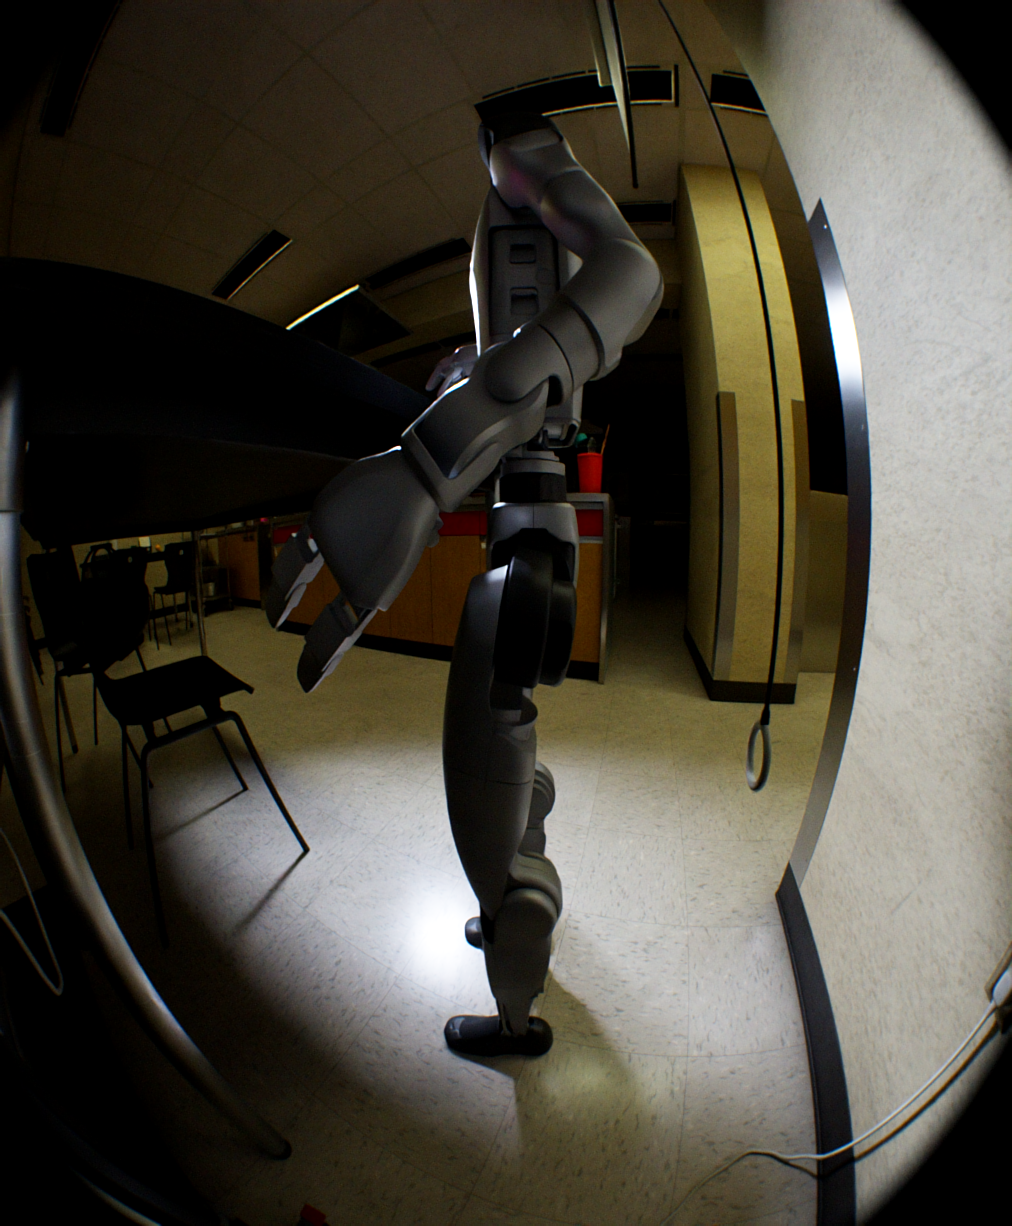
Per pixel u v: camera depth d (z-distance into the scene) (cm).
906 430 29.4
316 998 49.1
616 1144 25.0
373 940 65.9
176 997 34.7
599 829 102.0
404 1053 42.4
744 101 77.8
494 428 23.7
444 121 129.4
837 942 32.4
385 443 50.5
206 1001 38.0
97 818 65.6
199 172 103.3
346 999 50.8
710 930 61.3
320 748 143.1
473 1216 15.8
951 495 20.5
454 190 185.8
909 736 28.6
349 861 88.2
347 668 237.9
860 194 22.1
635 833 98.2
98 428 14.9
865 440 42.2
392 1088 35.6
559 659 33.0
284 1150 17.9
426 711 182.6
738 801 101.5
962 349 12.6
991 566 13.3
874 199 19.2
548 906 37.5
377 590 23.9
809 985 34.7
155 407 19.6
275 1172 14.4
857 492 47.2
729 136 104.4
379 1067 38.9
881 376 33.6
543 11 63.3
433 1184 20.4
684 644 276.8
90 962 25.9
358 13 55.1
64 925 20.7
